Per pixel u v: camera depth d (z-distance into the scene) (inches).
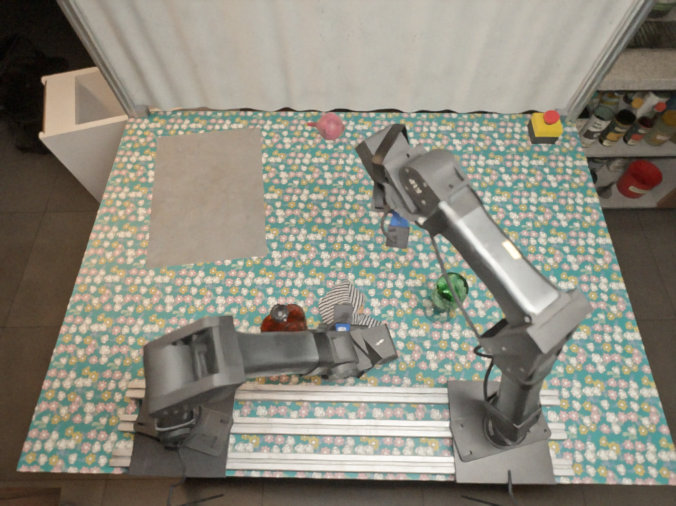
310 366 24.11
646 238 82.43
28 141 88.43
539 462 32.38
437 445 34.25
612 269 41.11
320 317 39.11
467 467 32.26
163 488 63.82
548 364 22.47
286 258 41.83
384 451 34.07
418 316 39.10
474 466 32.28
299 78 46.49
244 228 43.37
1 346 73.62
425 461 32.67
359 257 41.84
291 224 43.56
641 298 76.92
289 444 34.34
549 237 42.72
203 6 39.62
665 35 55.24
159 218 43.96
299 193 45.27
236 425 34.09
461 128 49.21
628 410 35.35
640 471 33.33
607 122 62.49
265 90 47.71
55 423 35.14
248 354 21.16
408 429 33.88
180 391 19.59
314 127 49.40
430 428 33.91
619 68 53.43
